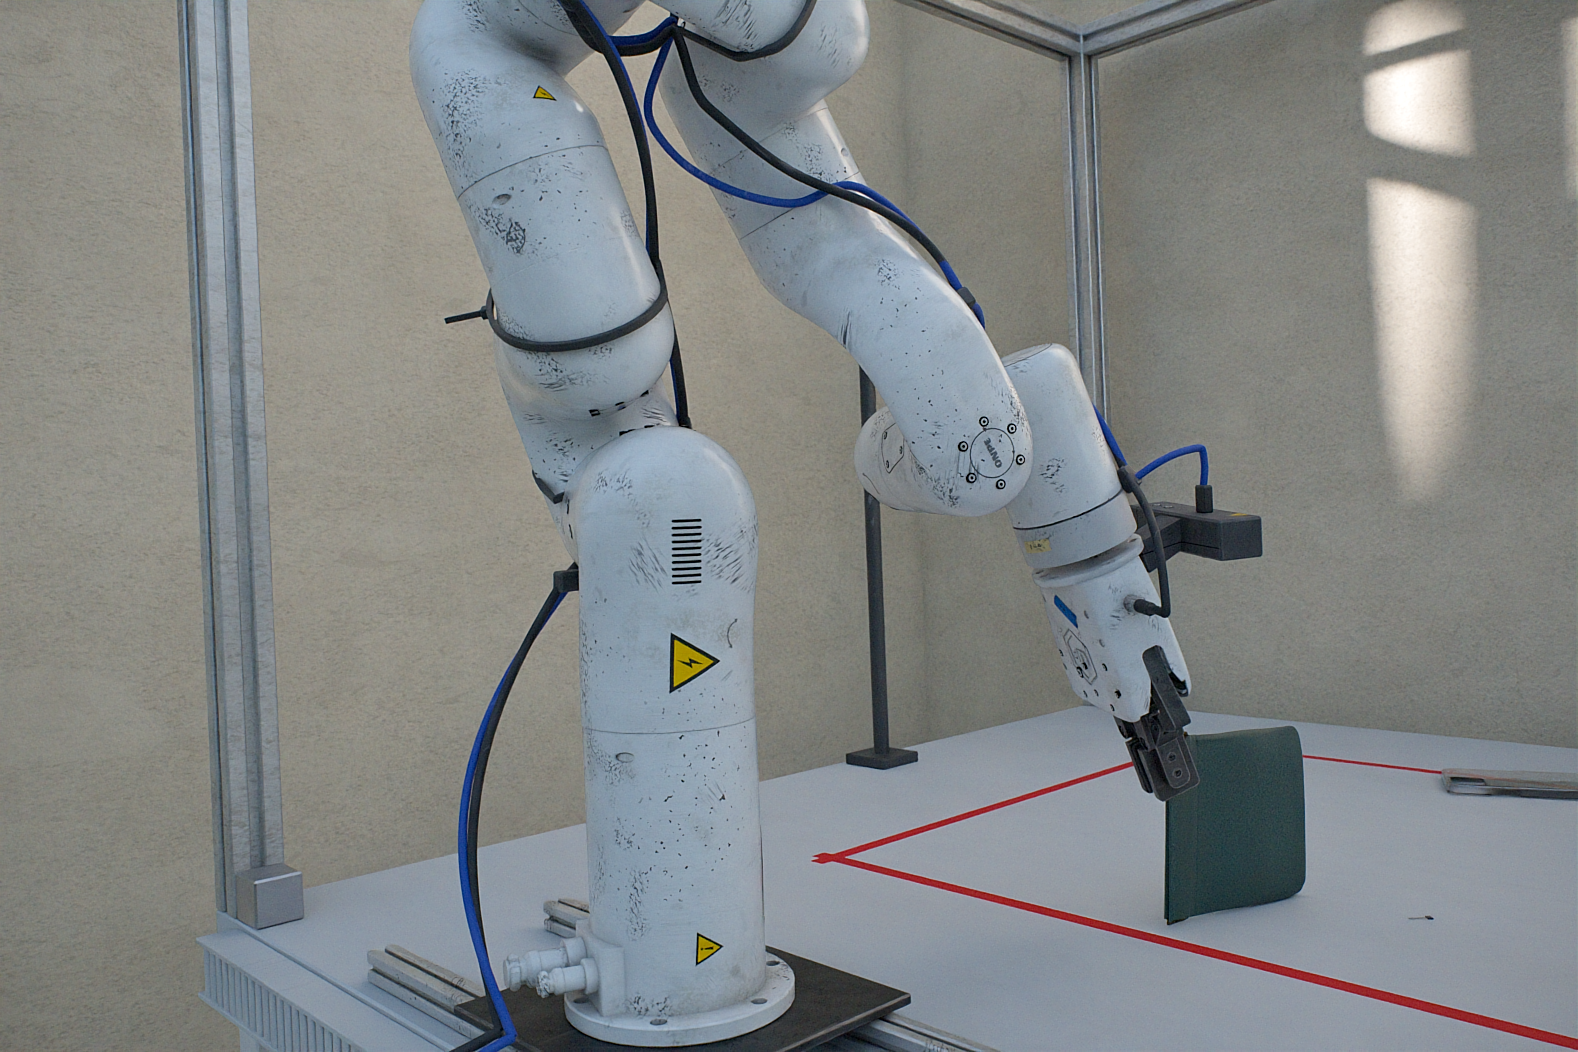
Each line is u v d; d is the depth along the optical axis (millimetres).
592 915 672
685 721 645
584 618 659
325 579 1442
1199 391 1751
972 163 2029
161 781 1319
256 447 969
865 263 719
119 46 1306
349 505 1463
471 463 1570
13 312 1236
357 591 1467
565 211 634
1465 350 1497
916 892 952
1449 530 1517
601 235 642
